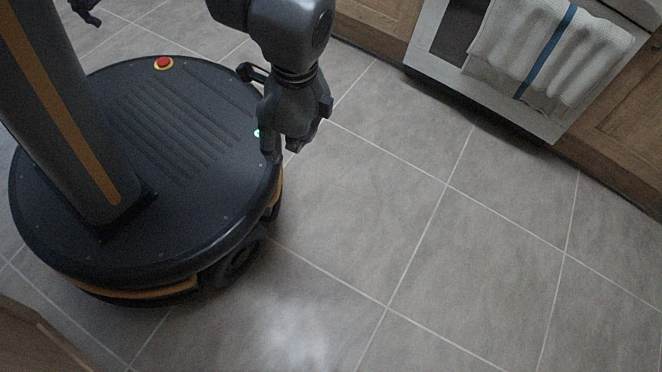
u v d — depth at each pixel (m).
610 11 0.800
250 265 0.908
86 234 0.605
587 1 0.813
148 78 0.804
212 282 0.769
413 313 0.926
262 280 0.896
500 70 1.008
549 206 1.185
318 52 0.413
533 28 0.879
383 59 1.385
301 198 1.026
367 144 1.162
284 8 0.351
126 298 0.652
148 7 1.319
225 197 0.695
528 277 1.038
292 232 0.973
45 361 0.420
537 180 1.231
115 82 0.782
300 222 0.991
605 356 0.956
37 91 0.356
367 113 1.227
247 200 0.701
